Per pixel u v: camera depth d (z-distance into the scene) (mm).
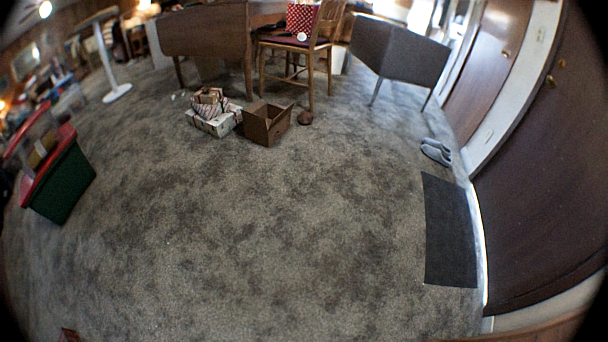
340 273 633
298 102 1391
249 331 463
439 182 977
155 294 475
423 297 547
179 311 459
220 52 1010
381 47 1115
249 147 1030
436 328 439
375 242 723
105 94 1535
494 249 574
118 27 1810
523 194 475
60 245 399
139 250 573
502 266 463
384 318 506
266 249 678
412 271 631
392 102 1599
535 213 359
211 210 760
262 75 1246
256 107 1090
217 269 600
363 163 1023
